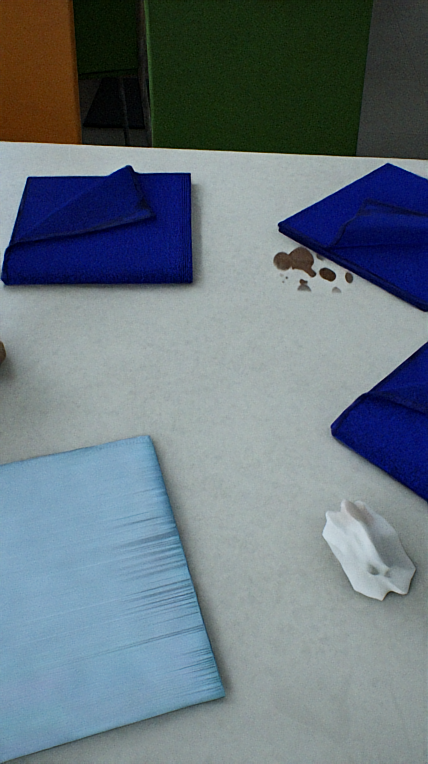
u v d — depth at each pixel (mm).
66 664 411
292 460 531
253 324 642
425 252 714
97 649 417
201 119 1278
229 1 1173
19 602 438
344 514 460
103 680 405
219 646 428
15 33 1191
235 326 640
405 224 714
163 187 789
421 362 598
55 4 1156
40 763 380
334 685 412
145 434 547
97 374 593
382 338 631
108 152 870
